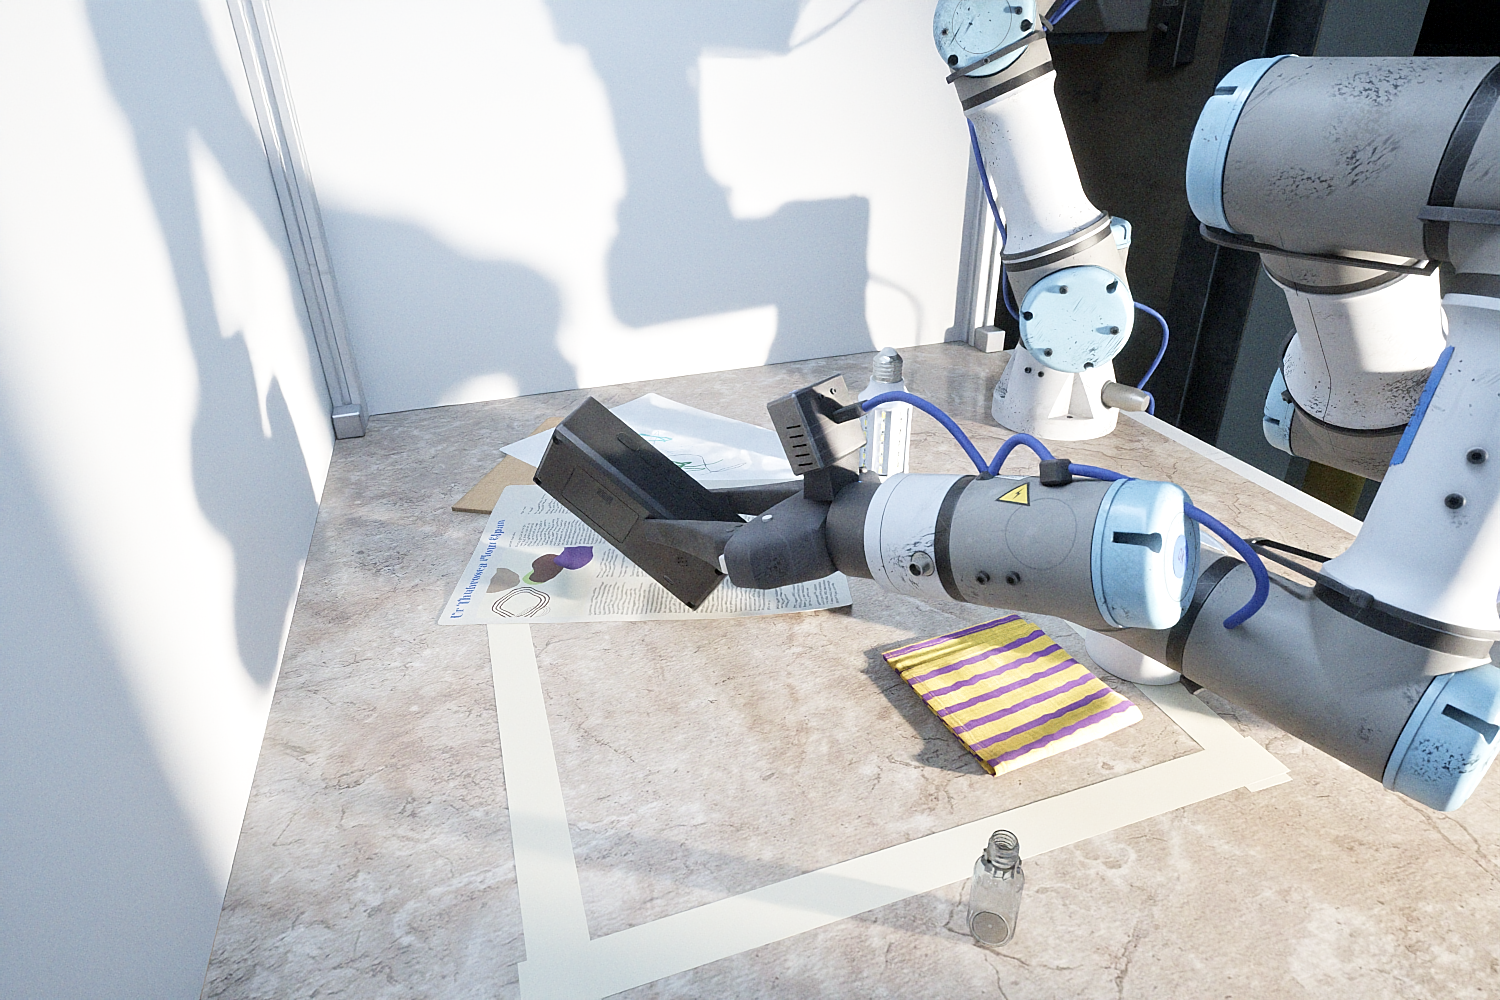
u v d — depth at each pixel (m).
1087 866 0.423
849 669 0.558
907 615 0.610
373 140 0.844
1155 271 1.710
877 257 1.072
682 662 0.567
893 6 0.946
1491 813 0.447
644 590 0.641
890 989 0.370
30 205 0.340
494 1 0.826
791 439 0.448
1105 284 0.688
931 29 0.970
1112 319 0.698
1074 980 0.372
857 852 0.432
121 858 0.325
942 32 0.648
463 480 0.811
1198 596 0.394
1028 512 0.369
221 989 0.374
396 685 0.551
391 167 0.859
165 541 0.416
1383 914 0.397
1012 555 0.370
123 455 0.386
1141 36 1.649
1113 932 0.391
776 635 0.591
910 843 0.436
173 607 0.412
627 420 0.924
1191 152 0.386
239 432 0.566
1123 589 0.339
